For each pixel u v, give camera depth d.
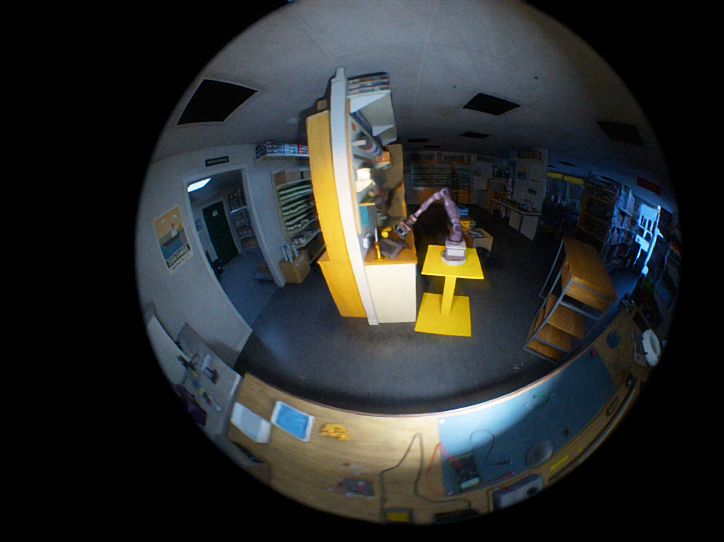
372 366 1.204
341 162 0.893
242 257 3.198
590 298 0.600
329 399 0.849
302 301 1.920
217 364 0.248
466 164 5.849
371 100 0.719
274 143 1.434
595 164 1.473
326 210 1.142
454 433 0.260
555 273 2.140
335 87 0.609
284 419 0.221
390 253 1.331
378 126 1.458
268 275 2.101
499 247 3.137
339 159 0.882
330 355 1.263
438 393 0.954
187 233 0.443
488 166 6.217
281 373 0.939
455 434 0.256
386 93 0.705
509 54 0.287
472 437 0.232
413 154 5.708
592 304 0.585
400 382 1.067
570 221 4.492
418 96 1.193
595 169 1.774
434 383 1.043
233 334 0.933
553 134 1.331
